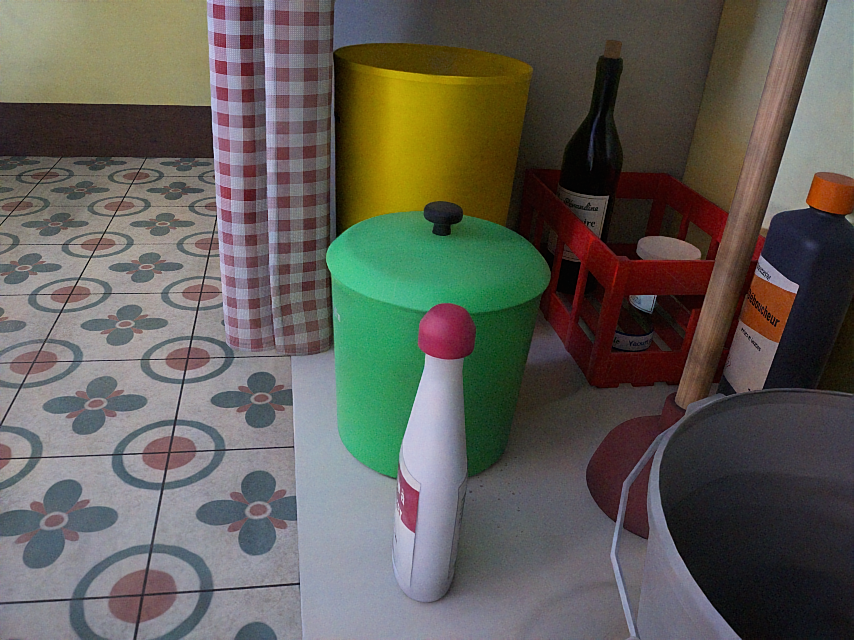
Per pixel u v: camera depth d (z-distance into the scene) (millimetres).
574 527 577
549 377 775
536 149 962
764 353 663
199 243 1306
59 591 617
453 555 489
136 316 1054
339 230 795
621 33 905
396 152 694
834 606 449
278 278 722
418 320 524
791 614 462
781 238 640
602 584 526
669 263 700
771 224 660
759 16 842
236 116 656
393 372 555
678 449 373
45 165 1635
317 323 764
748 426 410
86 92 1642
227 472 774
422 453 449
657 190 989
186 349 985
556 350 828
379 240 573
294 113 648
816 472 427
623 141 979
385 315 532
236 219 705
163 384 908
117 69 1631
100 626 590
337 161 762
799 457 424
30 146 1676
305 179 682
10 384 879
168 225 1370
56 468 754
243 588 640
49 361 931
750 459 421
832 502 431
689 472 395
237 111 654
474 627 485
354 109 701
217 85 646
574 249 793
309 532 550
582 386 765
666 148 995
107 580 633
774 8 815
